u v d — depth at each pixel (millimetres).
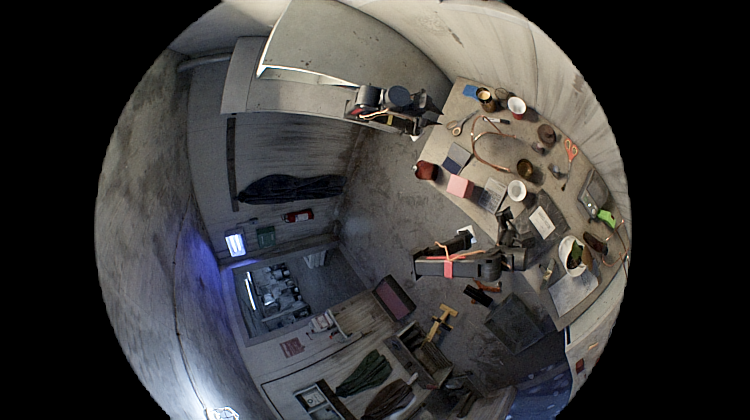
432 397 1371
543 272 418
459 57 324
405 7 133
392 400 1267
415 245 1888
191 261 896
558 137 245
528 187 444
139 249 224
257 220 1989
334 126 1765
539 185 398
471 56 270
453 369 1594
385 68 450
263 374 1168
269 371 1229
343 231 3056
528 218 453
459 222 1421
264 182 1715
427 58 457
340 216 3036
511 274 1054
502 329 1095
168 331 274
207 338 679
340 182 2422
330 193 2502
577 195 238
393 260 2214
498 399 765
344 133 1917
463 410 954
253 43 346
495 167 516
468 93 494
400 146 1745
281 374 1262
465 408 971
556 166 276
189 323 528
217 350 734
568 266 271
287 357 1452
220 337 934
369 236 2508
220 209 1545
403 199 1893
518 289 994
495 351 1131
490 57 205
